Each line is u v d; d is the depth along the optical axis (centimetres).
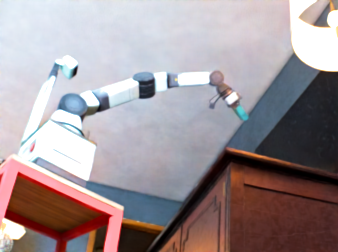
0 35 279.5
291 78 276.1
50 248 381.1
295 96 263.8
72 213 140.7
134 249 596.4
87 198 127.7
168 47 285.1
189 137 366.7
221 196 127.7
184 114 341.9
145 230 433.5
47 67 304.7
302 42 148.9
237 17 261.9
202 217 140.3
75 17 266.3
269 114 297.2
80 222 146.5
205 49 285.1
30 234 381.4
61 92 326.9
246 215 118.9
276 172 131.3
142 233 544.7
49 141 134.8
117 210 134.2
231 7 255.9
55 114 150.3
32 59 298.3
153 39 279.9
